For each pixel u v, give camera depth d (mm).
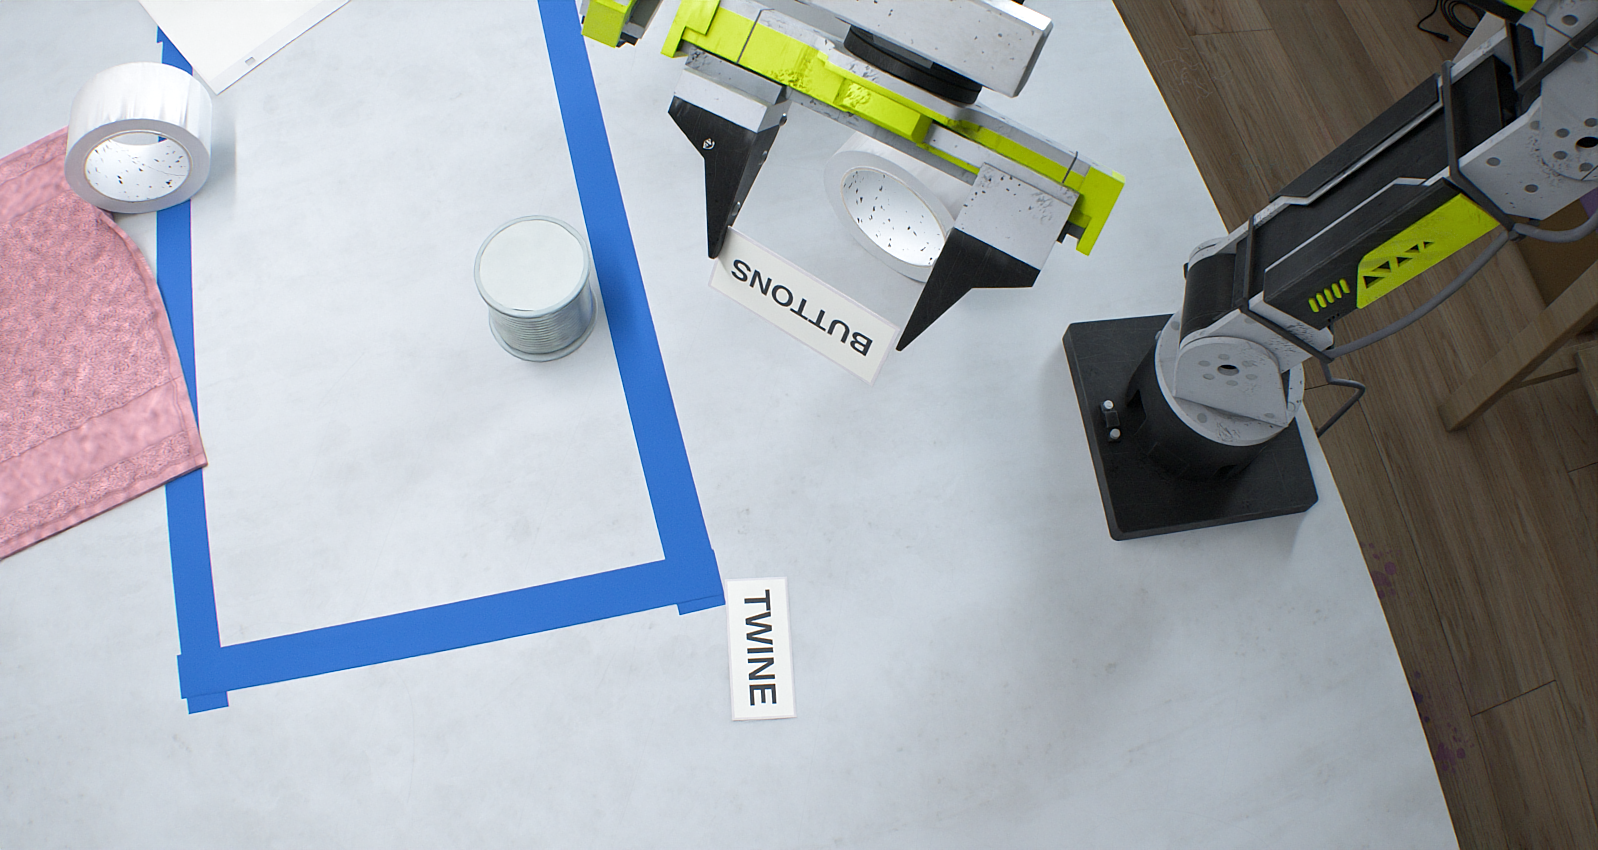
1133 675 721
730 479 754
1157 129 879
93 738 662
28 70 853
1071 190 461
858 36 459
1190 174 865
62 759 655
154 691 677
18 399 739
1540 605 1668
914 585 735
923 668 716
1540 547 1705
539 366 775
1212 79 2005
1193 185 861
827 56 467
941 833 679
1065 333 796
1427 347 1828
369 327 779
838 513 750
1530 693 1613
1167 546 754
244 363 764
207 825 650
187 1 881
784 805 681
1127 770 698
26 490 715
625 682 703
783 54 478
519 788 675
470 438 754
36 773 649
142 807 649
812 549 740
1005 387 789
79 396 743
